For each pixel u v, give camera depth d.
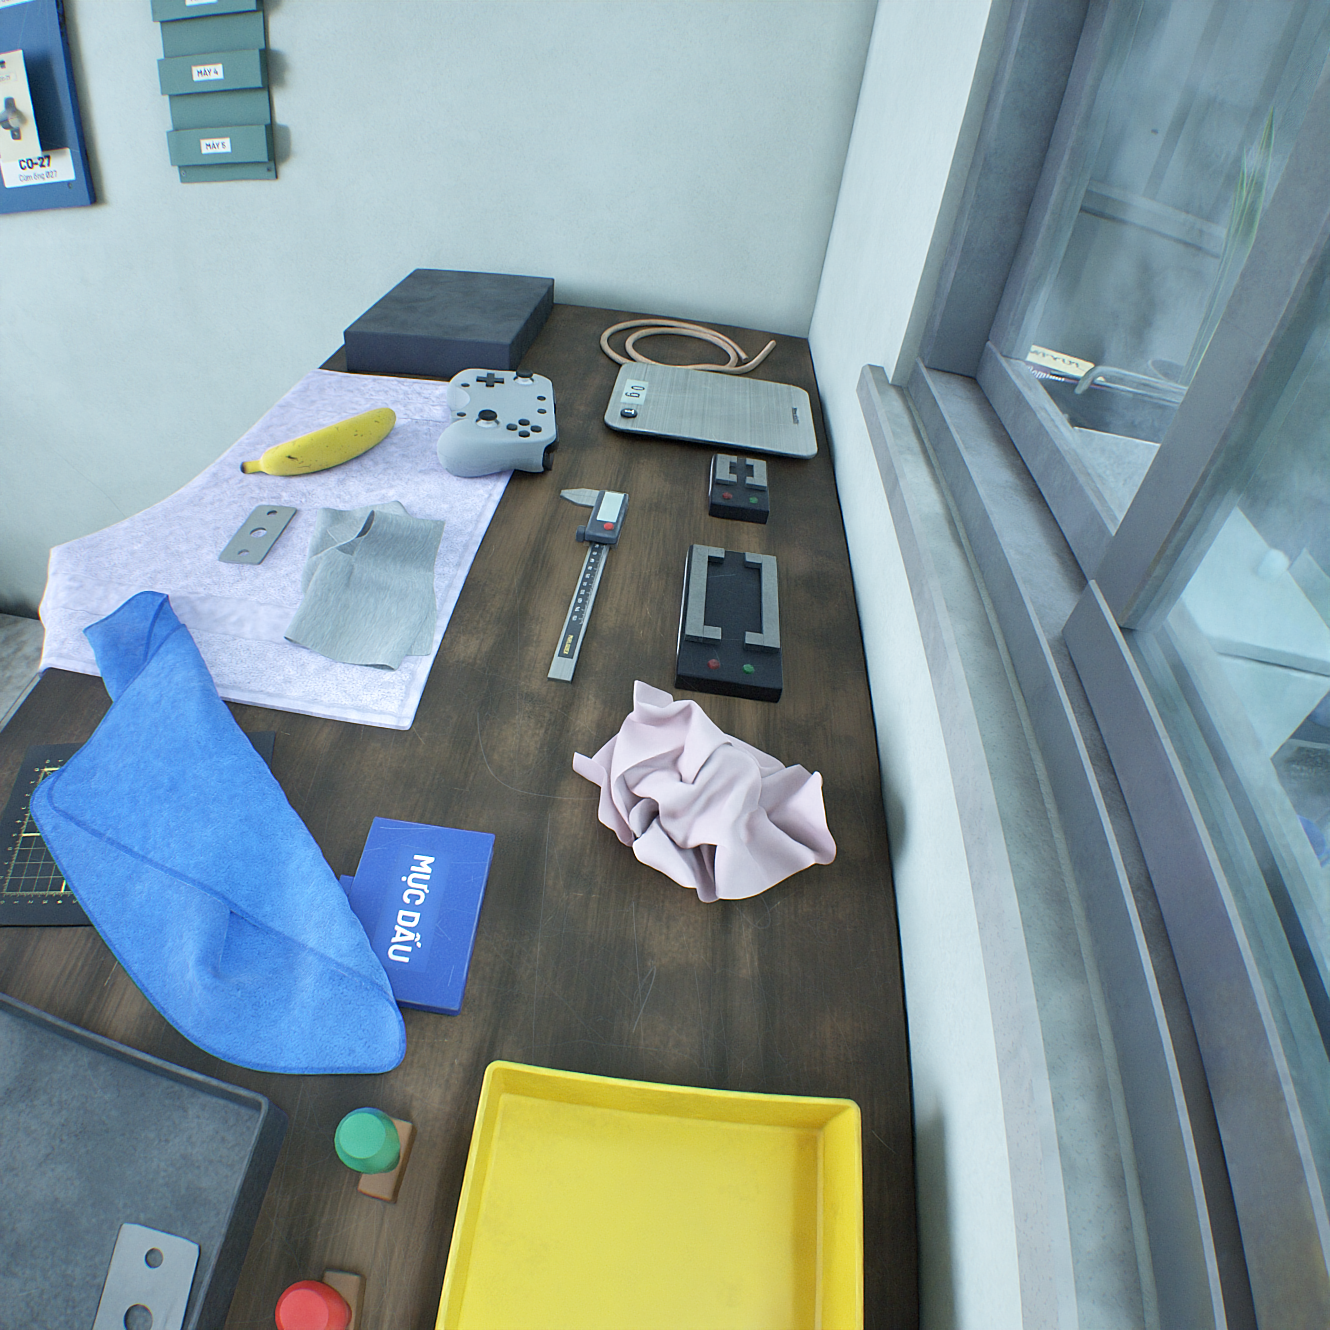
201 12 0.741
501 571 0.597
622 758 0.438
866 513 0.626
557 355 0.903
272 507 0.618
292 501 0.632
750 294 1.016
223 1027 0.325
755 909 0.415
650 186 0.923
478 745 0.475
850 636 0.586
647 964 0.386
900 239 0.589
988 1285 0.230
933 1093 0.324
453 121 0.873
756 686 0.517
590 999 0.369
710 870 0.413
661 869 0.403
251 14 0.761
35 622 1.625
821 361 0.918
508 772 0.463
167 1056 0.313
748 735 0.505
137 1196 0.261
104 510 1.376
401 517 0.546
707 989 0.379
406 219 0.971
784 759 0.493
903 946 0.404
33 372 1.155
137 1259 0.240
